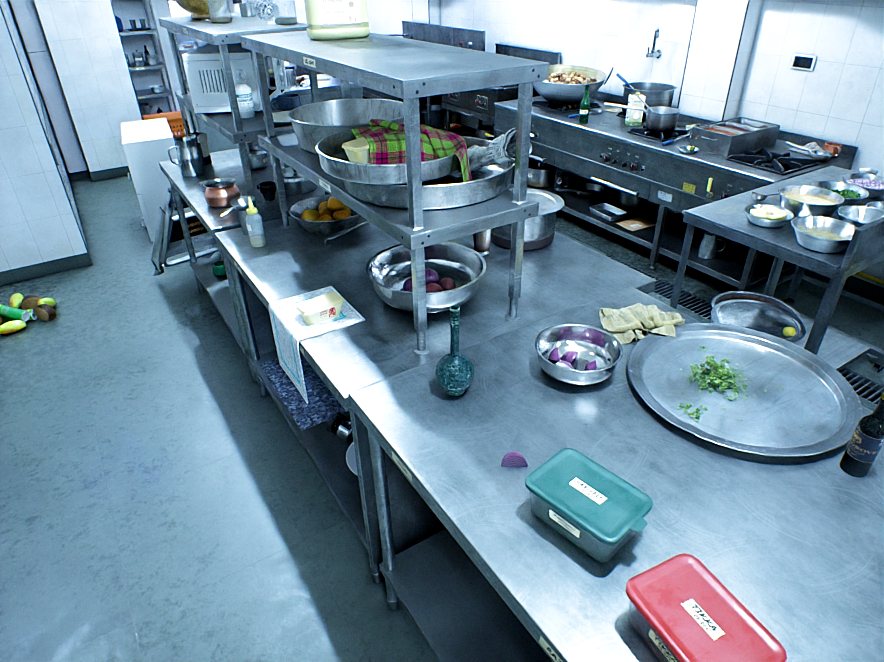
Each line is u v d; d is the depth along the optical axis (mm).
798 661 892
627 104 4265
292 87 5016
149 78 7401
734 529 1105
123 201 5377
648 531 1105
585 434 1334
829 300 2237
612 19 4639
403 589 1762
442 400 1445
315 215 2474
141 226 4847
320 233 2424
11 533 2218
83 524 2253
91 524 2253
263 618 1921
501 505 1165
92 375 3082
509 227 2219
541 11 5250
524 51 5520
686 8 4088
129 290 3888
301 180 2829
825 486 1189
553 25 5181
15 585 2028
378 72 1351
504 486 1206
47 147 3767
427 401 1443
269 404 2860
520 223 1668
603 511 1042
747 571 1028
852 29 3282
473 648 1606
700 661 814
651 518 1131
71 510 2312
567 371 1430
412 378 1523
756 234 2401
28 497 2371
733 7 3666
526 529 1114
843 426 1308
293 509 2307
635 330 1673
